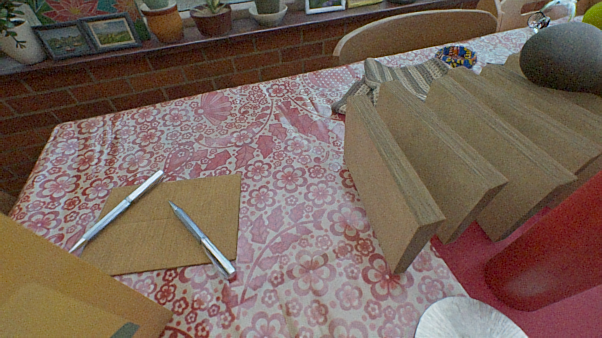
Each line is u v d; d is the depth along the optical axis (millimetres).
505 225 263
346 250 288
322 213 321
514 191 244
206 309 254
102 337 182
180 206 332
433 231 204
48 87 1019
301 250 290
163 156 401
